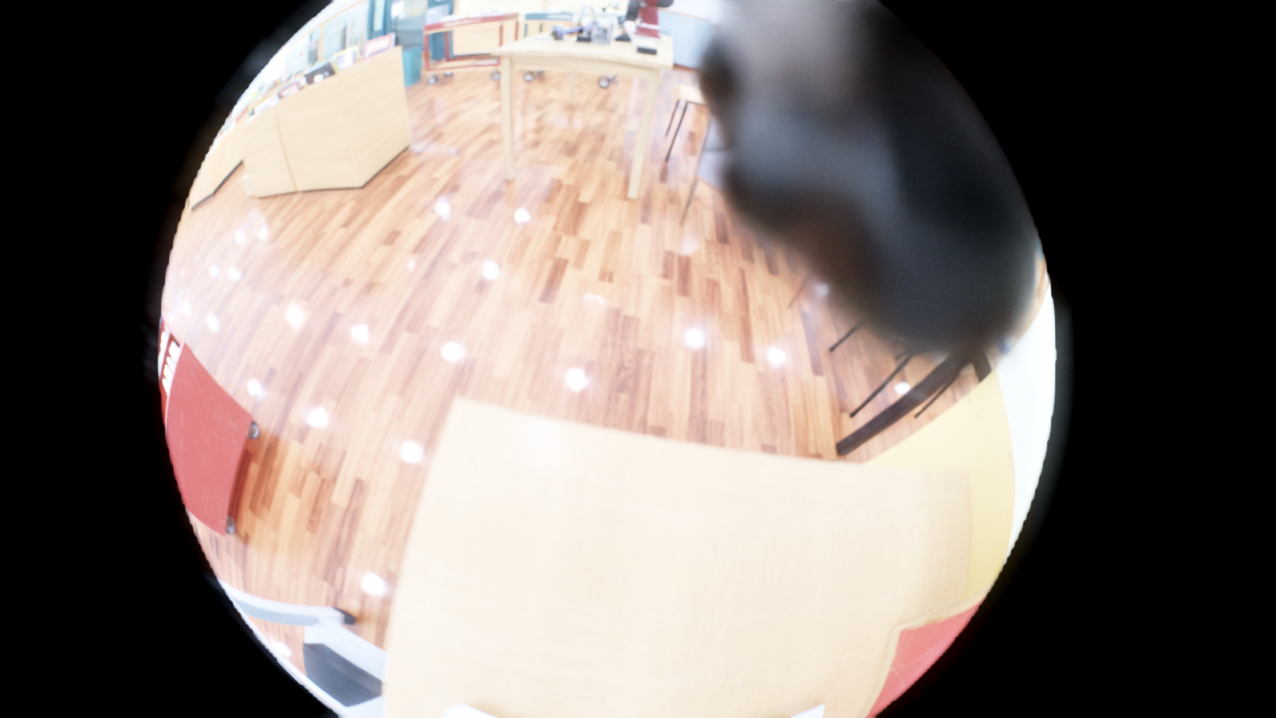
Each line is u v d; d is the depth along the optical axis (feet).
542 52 3.801
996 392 0.831
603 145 7.054
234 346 3.361
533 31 12.104
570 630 0.625
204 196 5.838
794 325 4.682
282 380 3.280
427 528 0.706
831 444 3.706
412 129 7.239
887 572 0.710
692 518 0.796
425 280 4.373
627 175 6.354
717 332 4.420
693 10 11.438
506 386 3.687
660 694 0.546
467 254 4.709
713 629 0.645
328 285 4.166
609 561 0.724
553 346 4.027
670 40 6.133
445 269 4.514
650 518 0.788
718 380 4.027
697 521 0.793
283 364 3.396
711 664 0.592
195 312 3.481
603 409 3.675
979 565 0.589
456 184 5.713
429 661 0.525
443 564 0.667
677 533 0.773
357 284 4.226
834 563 0.737
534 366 3.859
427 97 8.911
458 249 4.751
